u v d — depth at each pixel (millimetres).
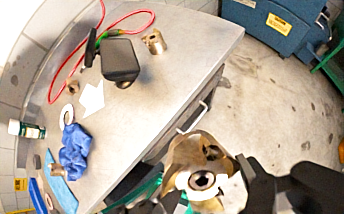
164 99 252
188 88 245
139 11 384
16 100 306
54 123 361
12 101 281
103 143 265
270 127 892
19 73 273
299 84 870
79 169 235
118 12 453
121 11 447
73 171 226
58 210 252
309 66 848
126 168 234
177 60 271
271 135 871
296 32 583
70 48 454
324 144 585
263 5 659
